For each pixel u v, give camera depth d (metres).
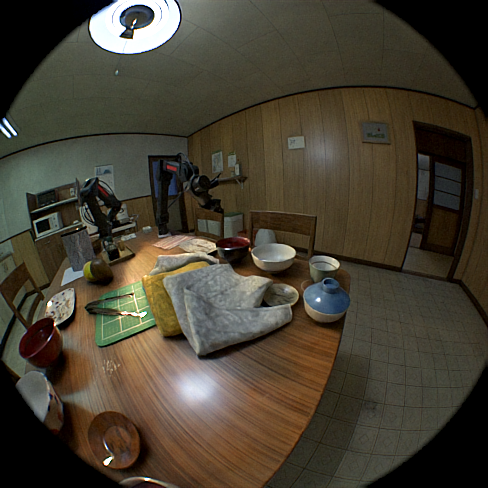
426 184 3.448
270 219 0.856
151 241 0.804
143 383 0.136
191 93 1.429
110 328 0.218
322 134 1.580
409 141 0.899
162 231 0.867
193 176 0.551
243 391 0.146
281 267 0.388
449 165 0.977
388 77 0.586
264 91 1.536
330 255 2.031
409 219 1.200
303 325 0.251
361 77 0.806
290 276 0.416
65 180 1.318
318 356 0.184
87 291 0.325
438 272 1.107
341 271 0.409
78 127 1.050
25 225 0.775
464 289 0.572
